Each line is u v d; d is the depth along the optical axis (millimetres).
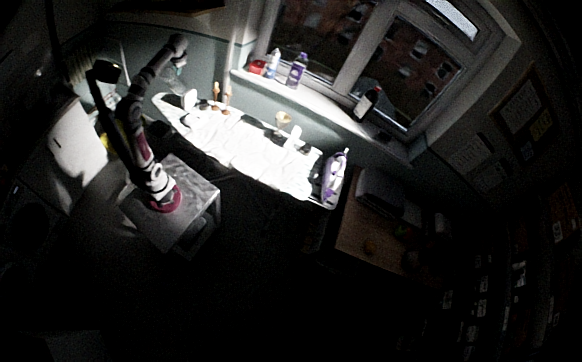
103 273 1096
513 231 722
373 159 1189
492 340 479
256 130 1099
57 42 566
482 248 978
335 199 1042
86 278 996
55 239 962
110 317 927
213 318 1244
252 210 1808
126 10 598
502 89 449
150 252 1351
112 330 870
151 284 1224
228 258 1533
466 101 666
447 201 1136
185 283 1324
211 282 1393
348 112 1140
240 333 1233
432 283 948
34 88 570
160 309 1145
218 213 1318
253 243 1656
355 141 1147
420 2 505
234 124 1081
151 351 916
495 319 597
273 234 1746
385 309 1595
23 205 546
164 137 1613
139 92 425
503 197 812
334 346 1283
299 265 1659
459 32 501
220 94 1264
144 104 1698
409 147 1140
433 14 516
